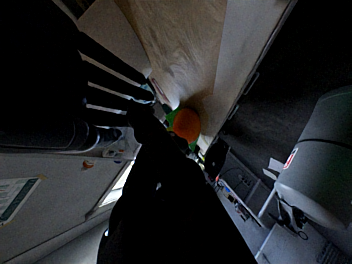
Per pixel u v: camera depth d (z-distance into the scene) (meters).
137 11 0.086
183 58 0.081
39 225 0.536
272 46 0.475
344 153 0.283
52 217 0.579
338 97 0.363
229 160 2.117
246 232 1.624
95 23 0.106
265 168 1.356
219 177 1.543
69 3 0.132
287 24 0.388
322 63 0.377
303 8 0.332
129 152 0.669
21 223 0.452
